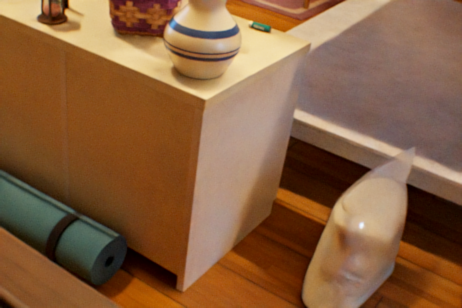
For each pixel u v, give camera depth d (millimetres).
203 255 1276
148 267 1315
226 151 1156
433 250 1488
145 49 1140
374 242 1190
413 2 2484
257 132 1243
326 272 1229
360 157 1445
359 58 1874
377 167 1432
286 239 1456
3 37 1240
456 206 1664
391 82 1751
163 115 1073
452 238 1538
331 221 1199
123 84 1096
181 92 1024
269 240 1444
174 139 1083
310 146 1835
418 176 1385
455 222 1599
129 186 1213
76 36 1154
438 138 1500
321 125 1477
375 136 1466
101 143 1204
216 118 1064
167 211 1180
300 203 1585
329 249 1217
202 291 1276
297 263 1388
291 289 1315
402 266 1424
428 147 1454
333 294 1234
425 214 1613
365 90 1680
